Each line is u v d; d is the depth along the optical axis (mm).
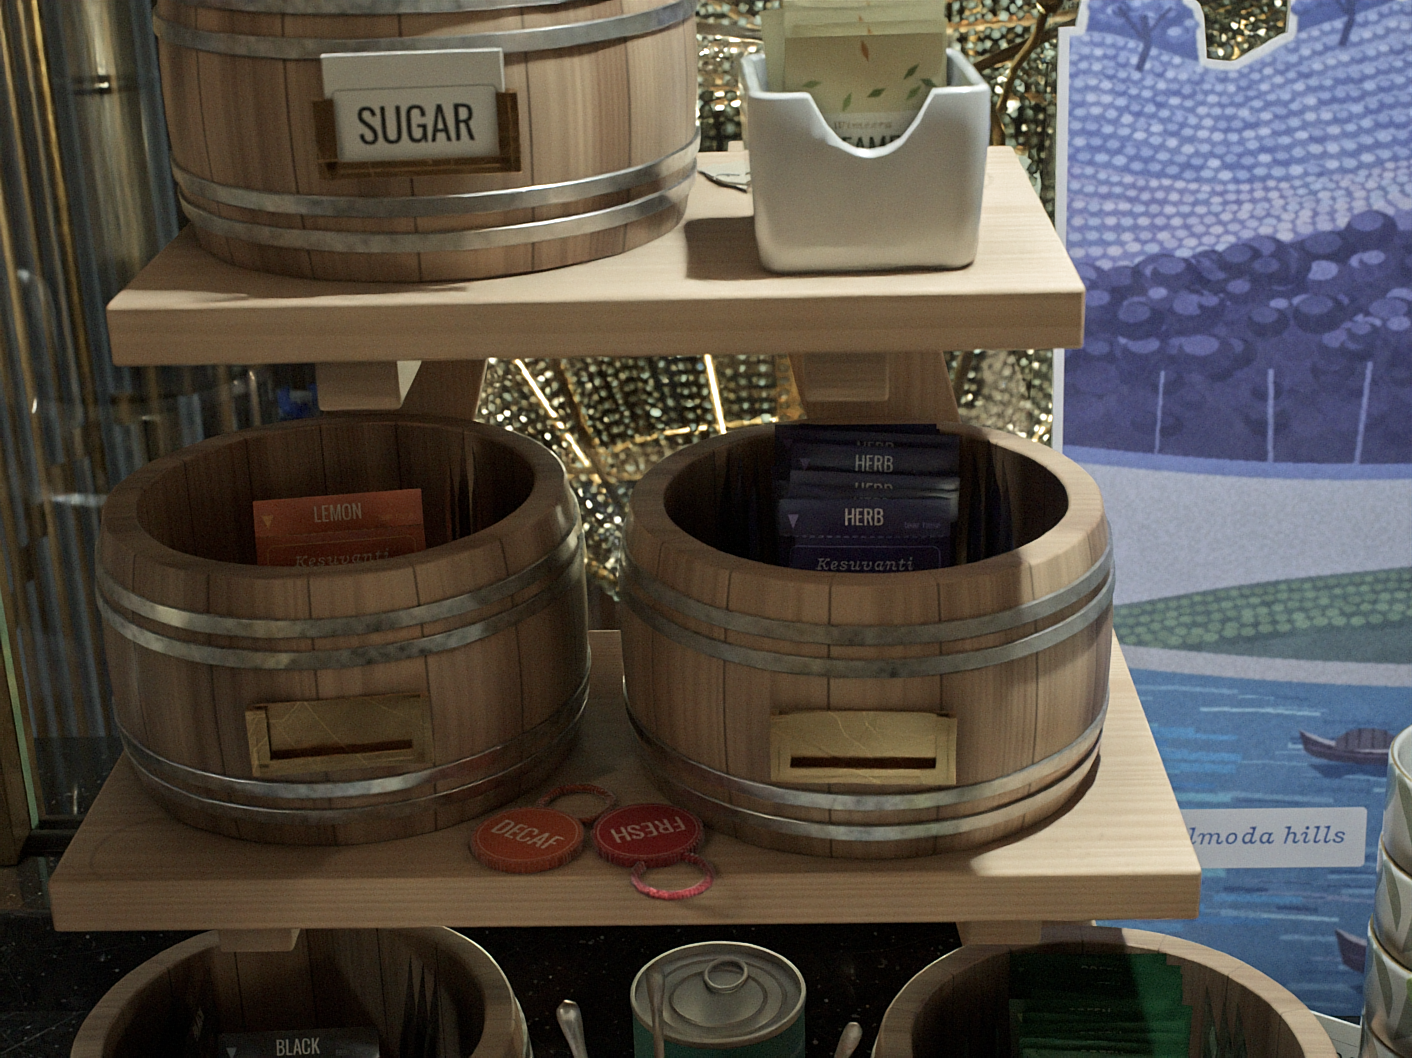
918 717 743
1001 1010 922
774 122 681
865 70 680
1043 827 793
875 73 681
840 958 1085
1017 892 768
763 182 690
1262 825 1050
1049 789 786
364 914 777
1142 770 831
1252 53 962
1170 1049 851
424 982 917
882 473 837
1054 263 709
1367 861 1054
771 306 687
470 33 675
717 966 958
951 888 768
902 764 750
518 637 793
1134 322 993
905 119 689
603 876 770
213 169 715
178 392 3558
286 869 779
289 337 695
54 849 1141
